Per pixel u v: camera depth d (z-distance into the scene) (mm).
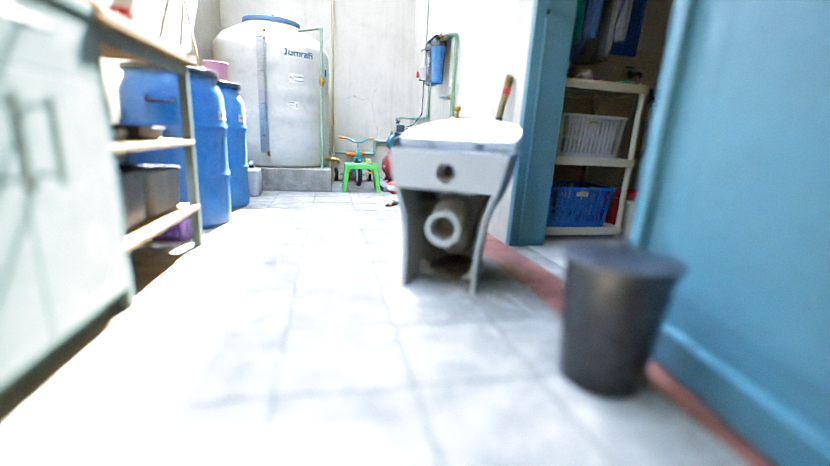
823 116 669
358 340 1066
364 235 2168
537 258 1914
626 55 2563
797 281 701
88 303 937
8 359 702
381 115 4608
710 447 749
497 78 2253
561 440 746
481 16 2485
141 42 1223
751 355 783
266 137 3440
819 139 674
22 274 735
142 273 1453
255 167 3471
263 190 3533
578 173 2730
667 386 935
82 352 943
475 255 1373
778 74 753
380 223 2479
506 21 2137
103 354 940
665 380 959
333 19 4179
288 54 3339
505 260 1853
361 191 3799
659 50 2619
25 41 744
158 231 1352
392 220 2587
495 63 2279
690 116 977
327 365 944
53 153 819
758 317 773
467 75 2738
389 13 4346
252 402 804
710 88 912
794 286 706
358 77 4450
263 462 661
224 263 1609
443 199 1489
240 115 2621
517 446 726
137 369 893
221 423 742
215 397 812
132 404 779
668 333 984
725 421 806
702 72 939
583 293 849
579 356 886
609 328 827
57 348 927
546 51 1881
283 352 990
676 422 813
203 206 2091
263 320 1148
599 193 2336
